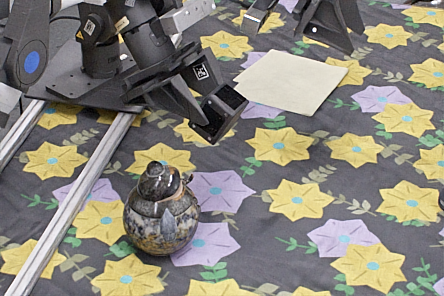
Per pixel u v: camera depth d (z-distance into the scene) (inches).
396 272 59.12
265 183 65.54
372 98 73.38
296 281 58.46
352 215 63.11
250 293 57.67
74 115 71.39
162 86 58.27
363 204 63.96
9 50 50.02
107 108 70.33
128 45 59.43
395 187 65.33
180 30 56.28
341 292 57.79
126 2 58.46
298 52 78.29
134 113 70.01
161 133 69.78
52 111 71.76
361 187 65.30
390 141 69.26
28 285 57.11
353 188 65.21
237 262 59.68
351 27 63.60
